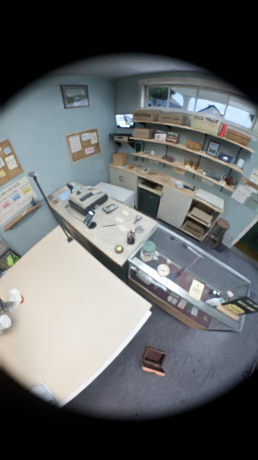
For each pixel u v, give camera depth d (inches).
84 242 60.91
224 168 53.28
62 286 34.45
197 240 88.22
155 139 64.61
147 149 77.75
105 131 72.29
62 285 34.65
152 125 61.92
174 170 76.78
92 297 32.97
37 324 26.08
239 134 31.46
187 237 91.16
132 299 32.88
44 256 40.88
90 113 54.69
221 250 78.69
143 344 49.17
